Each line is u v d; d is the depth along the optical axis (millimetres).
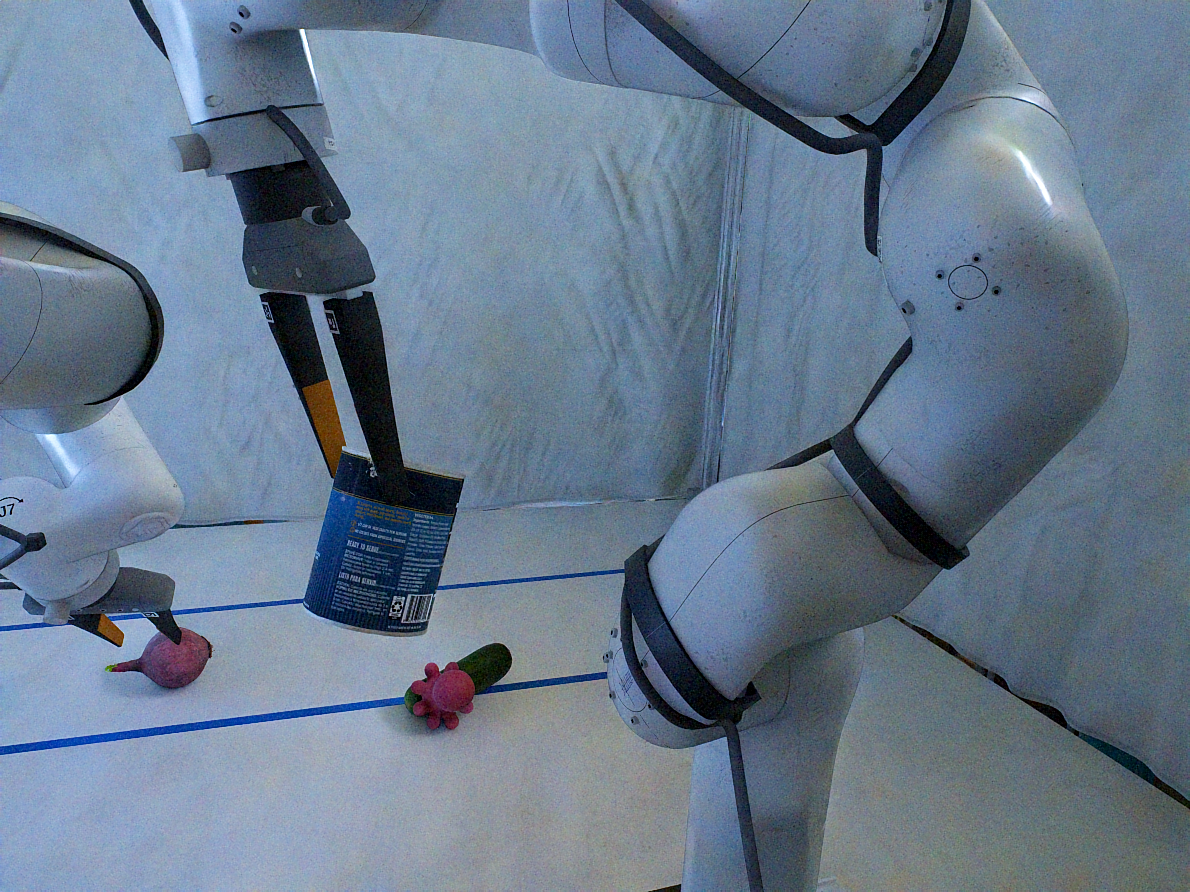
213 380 1525
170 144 459
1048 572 1064
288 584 1331
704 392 1889
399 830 797
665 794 871
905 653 1213
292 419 1576
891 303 1335
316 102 475
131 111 1388
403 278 1592
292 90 459
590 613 1287
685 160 1725
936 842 821
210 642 1134
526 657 1140
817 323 1522
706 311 1840
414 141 1537
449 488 566
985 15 400
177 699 994
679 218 1750
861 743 982
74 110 1352
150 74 1380
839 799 878
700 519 434
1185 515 917
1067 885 773
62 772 853
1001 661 1158
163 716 959
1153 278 936
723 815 548
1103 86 983
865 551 422
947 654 1217
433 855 767
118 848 754
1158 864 807
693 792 577
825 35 321
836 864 784
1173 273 907
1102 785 927
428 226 1580
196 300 1481
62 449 694
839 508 424
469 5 473
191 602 1250
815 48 326
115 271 476
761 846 542
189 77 447
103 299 457
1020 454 378
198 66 442
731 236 1761
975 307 328
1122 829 855
